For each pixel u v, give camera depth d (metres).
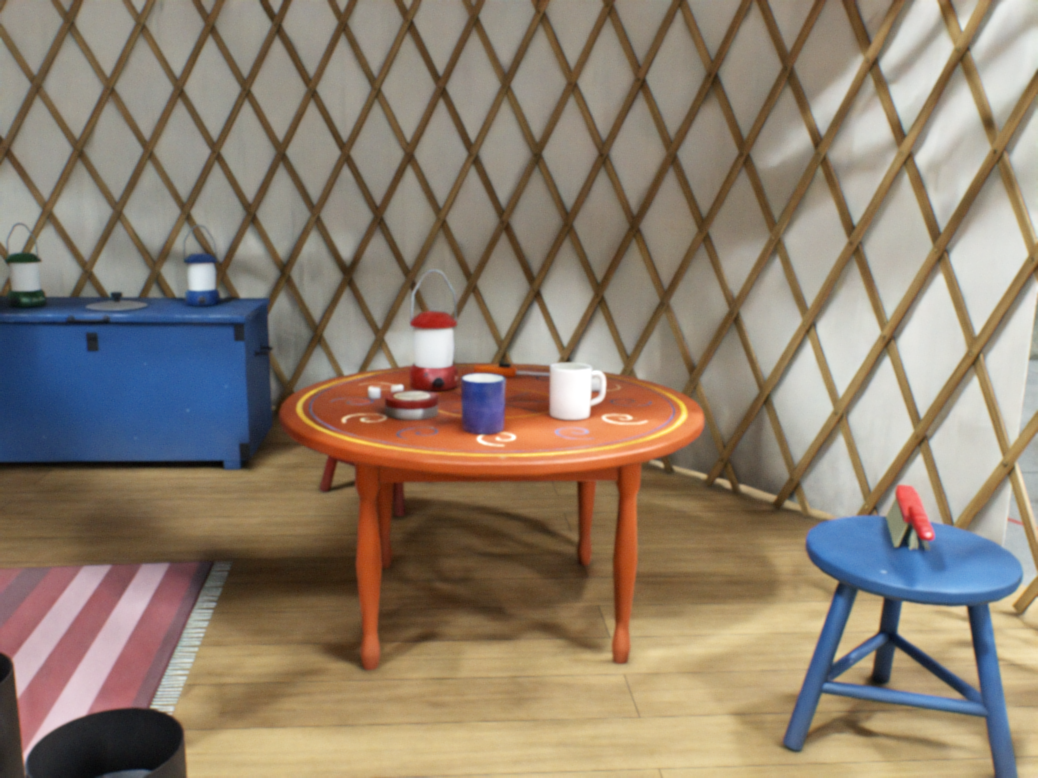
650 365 2.989
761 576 2.218
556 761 1.502
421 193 3.341
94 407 2.872
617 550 1.758
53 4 3.338
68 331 2.819
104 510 2.576
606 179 2.993
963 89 2.114
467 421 1.686
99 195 3.505
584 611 2.024
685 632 1.937
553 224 3.128
